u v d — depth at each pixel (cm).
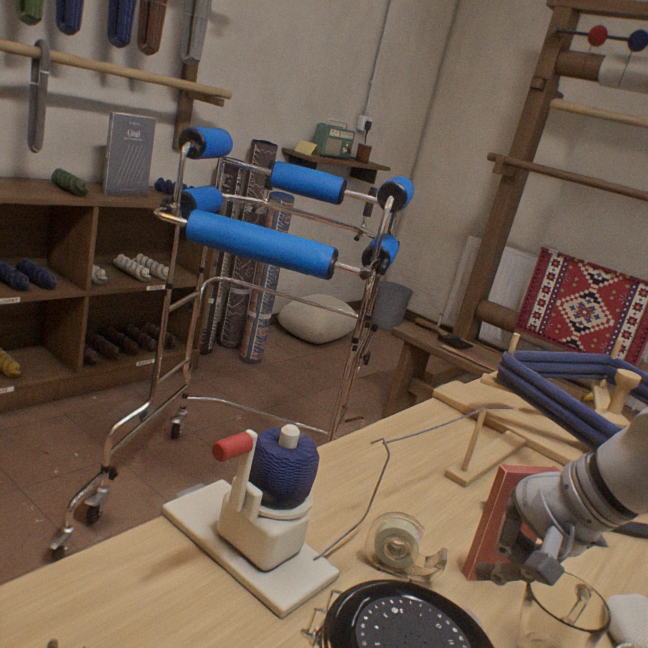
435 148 422.5
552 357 123.6
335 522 84.9
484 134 400.5
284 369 321.0
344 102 354.1
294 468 69.1
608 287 305.5
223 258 300.1
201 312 289.0
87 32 232.3
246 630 65.1
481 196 406.6
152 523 76.7
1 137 223.2
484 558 79.3
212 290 303.9
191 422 252.7
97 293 241.2
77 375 248.5
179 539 75.2
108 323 285.8
